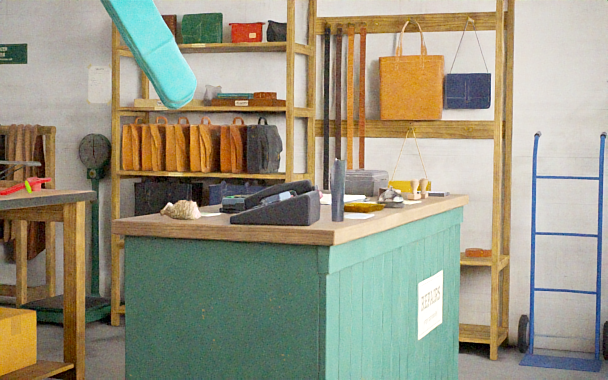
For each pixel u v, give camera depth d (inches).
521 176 228.67
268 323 96.64
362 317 105.51
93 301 256.58
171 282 100.19
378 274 110.64
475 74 226.25
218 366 98.70
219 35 243.27
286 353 96.10
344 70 242.59
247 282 97.26
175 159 242.54
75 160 270.27
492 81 230.17
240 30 240.30
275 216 96.87
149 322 101.24
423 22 234.27
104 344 227.32
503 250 228.94
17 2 274.90
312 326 95.05
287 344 96.03
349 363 101.58
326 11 243.64
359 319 104.41
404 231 119.27
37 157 268.75
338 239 94.18
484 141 231.33
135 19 26.77
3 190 166.23
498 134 213.73
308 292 95.07
